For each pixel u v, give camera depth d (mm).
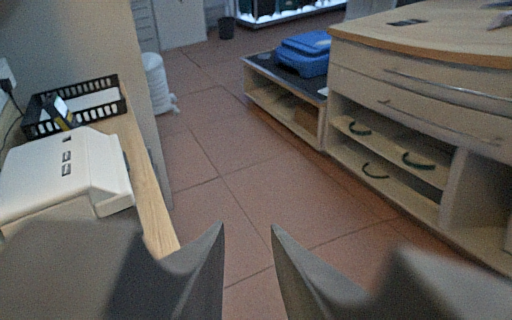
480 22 1184
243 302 1199
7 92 944
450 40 1081
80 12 1098
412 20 1317
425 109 1137
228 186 1754
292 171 1788
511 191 1245
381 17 1440
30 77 1132
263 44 3955
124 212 503
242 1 4735
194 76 3325
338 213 1489
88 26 1126
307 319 77
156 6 4099
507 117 999
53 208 449
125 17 1157
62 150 554
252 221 1516
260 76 2588
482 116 1028
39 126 978
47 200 442
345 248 1338
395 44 1142
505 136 1015
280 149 1985
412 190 1423
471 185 1201
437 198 1387
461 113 1060
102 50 1179
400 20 1356
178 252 88
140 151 780
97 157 543
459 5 1397
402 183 1454
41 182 479
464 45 1031
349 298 62
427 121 1103
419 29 1220
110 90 1163
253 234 1449
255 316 1160
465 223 1289
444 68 1052
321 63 1897
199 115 2533
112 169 539
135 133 863
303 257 85
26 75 1124
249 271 1295
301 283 75
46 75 1148
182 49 4309
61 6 1069
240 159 1952
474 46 1015
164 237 536
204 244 96
